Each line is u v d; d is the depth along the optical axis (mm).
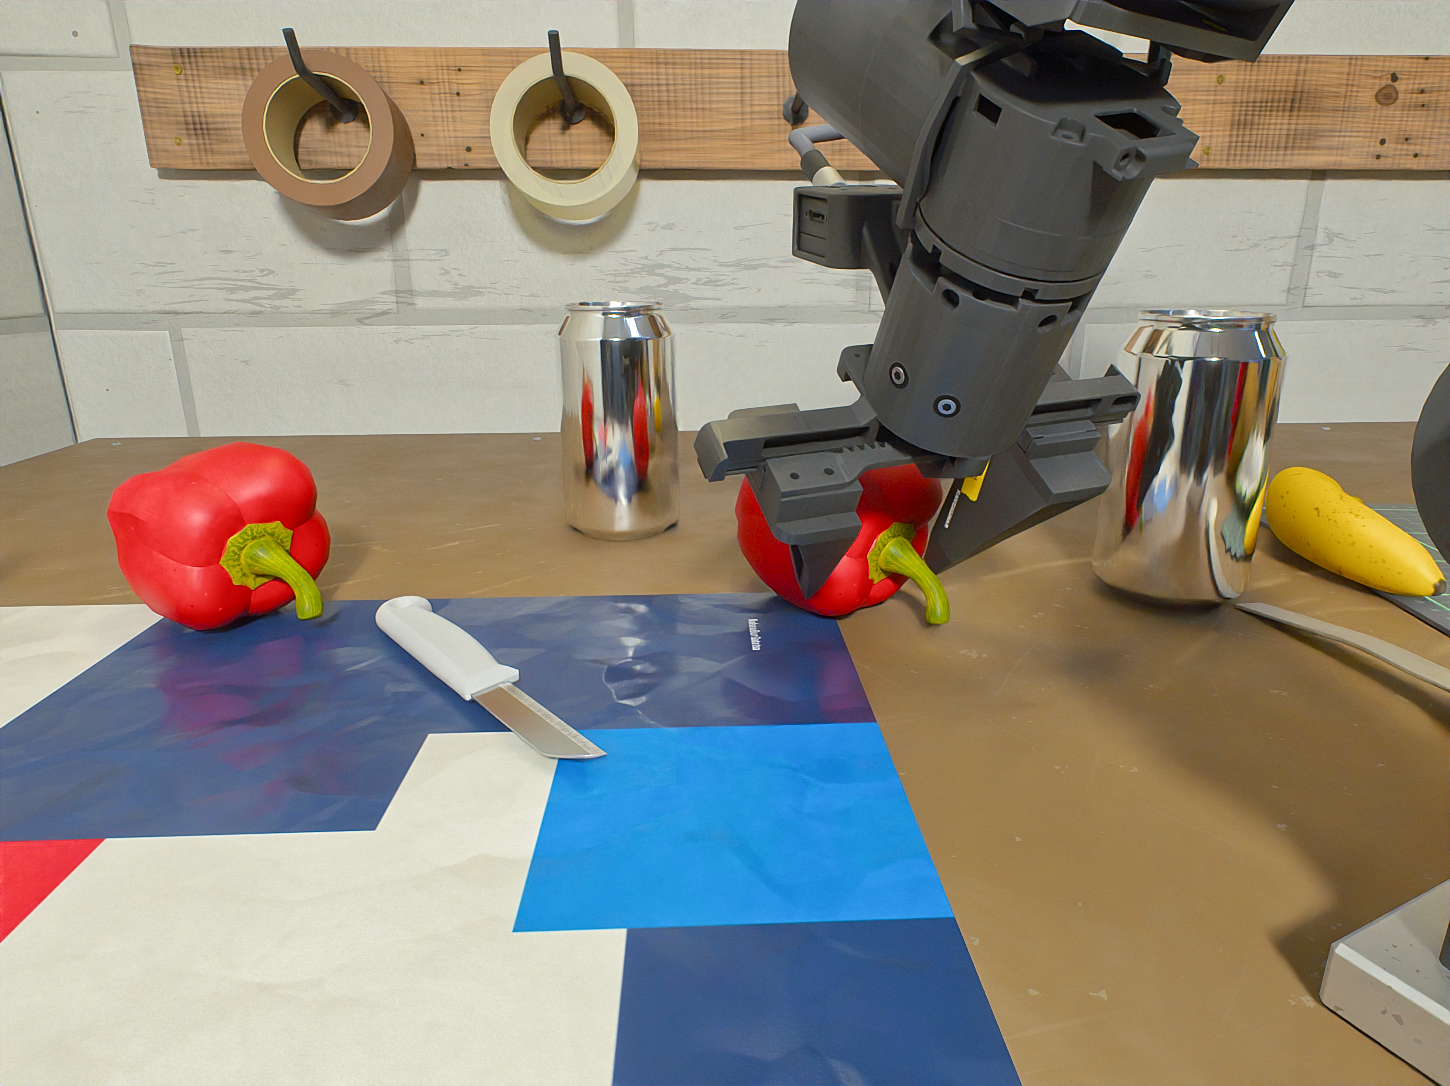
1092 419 339
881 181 773
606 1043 179
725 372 814
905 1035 180
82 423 800
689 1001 189
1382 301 825
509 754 283
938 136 282
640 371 468
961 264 246
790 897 219
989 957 202
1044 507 327
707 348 807
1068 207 226
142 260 762
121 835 244
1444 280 822
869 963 199
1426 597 405
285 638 370
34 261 756
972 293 253
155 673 339
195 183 746
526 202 764
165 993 191
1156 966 199
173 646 363
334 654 355
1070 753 285
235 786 266
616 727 299
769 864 231
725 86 725
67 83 720
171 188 746
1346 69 745
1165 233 798
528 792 263
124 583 438
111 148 735
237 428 808
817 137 376
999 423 282
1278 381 367
